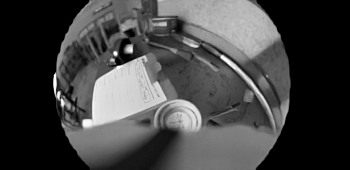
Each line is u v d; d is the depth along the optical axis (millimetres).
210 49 301
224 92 201
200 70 249
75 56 1148
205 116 164
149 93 194
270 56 85
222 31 267
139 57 286
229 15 167
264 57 123
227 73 249
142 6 599
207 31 341
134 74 231
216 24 267
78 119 470
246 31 149
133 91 196
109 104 166
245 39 179
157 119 146
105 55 346
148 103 178
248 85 218
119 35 1242
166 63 265
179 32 485
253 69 205
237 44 248
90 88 1187
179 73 239
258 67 185
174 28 414
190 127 135
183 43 363
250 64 213
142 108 170
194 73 240
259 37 102
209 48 304
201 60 281
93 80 1347
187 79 226
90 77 1421
